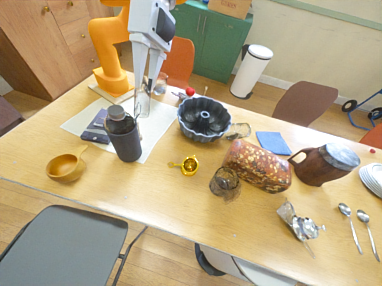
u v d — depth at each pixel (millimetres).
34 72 1299
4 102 1191
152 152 617
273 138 781
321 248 519
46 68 1375
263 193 598
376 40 1920
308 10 1852
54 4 1288
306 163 622
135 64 323
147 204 499
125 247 991
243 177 590
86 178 515
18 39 1140
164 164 595
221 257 702
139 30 296
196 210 515
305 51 2163
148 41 309
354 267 504
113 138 435
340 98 2508
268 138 775
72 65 1594
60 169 506
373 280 492
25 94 1573
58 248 614
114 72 692
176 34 2026
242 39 1872
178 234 467
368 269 508
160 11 295
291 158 696
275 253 485
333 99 1187
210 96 2132
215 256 778
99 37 575
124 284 897
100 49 609
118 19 601
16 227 964
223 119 736
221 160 654
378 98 2395
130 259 962
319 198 630
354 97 2463
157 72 371
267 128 833
